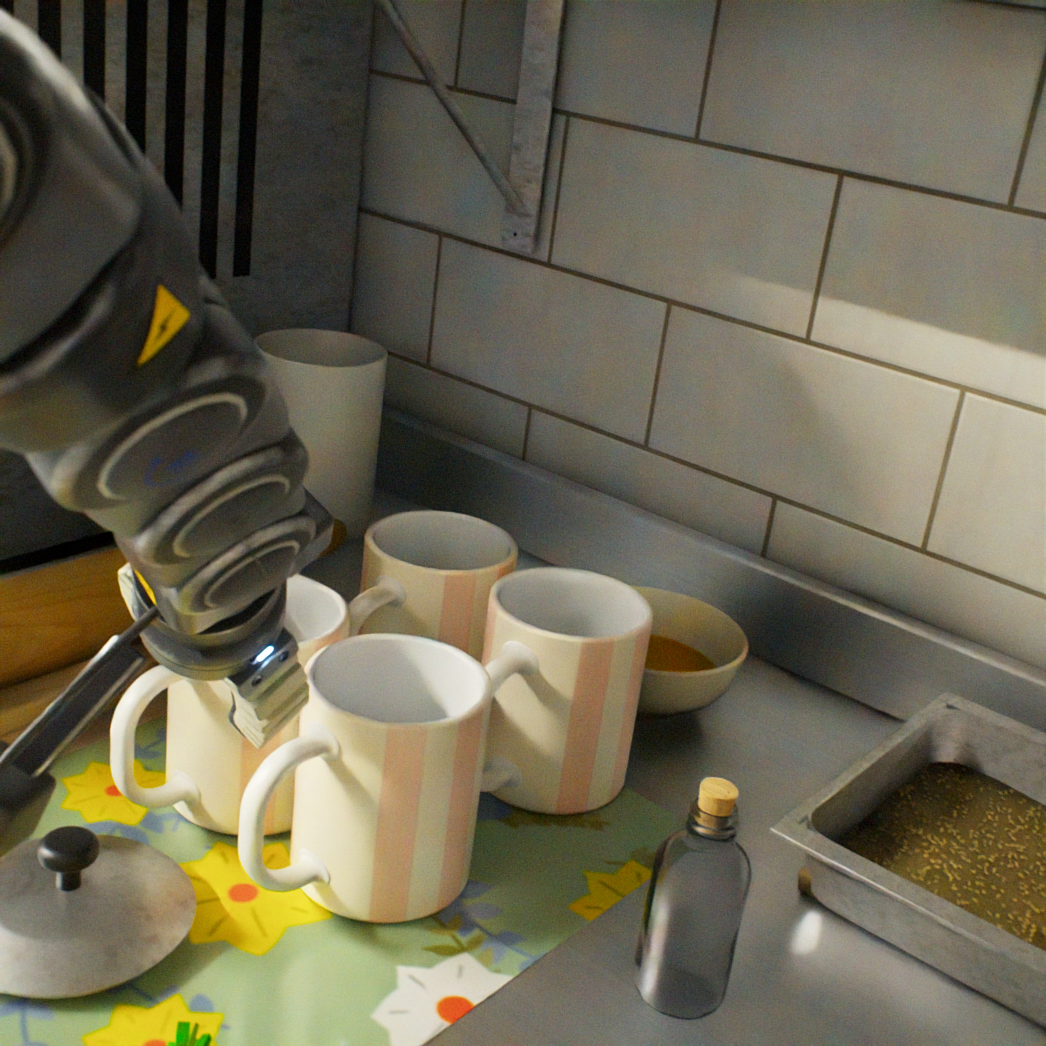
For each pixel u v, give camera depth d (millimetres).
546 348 957
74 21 808
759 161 823
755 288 843
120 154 195
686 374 889
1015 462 764
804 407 840
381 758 565
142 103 861
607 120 884
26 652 697
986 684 785
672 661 820
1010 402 759
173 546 307
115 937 550
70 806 649
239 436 276
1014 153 728
